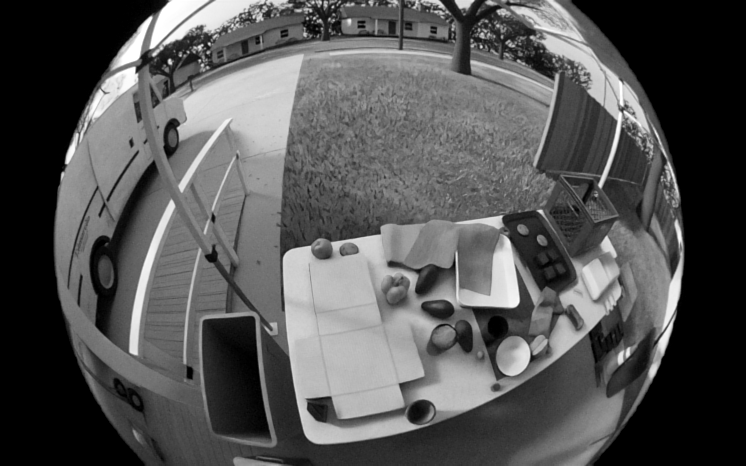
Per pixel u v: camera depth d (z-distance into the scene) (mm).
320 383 654
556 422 906
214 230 1632
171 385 589
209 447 841
